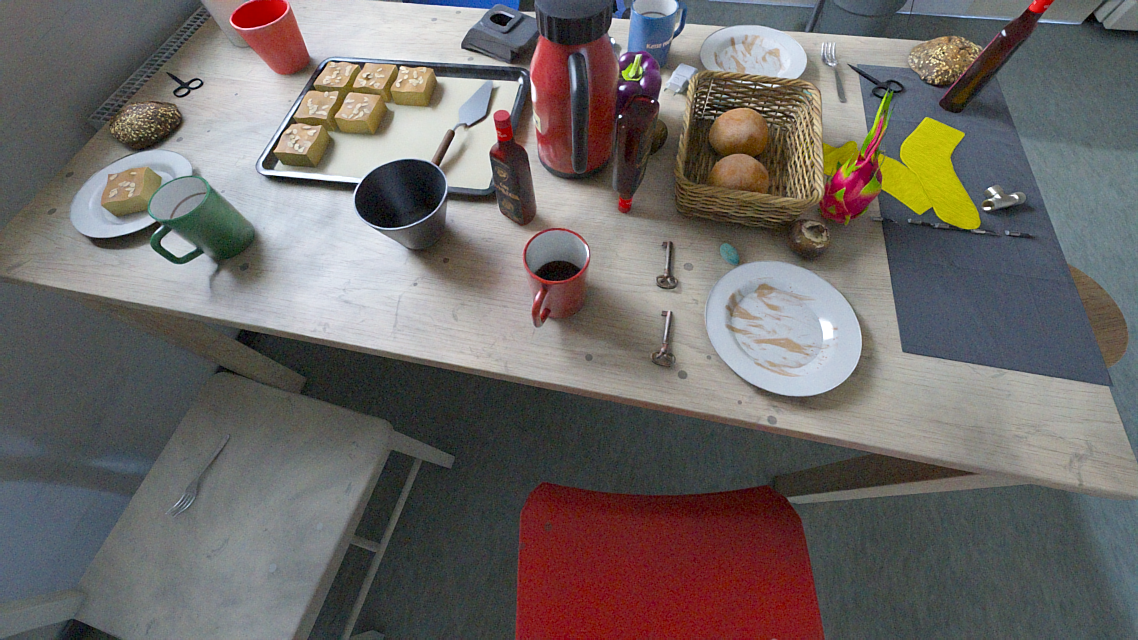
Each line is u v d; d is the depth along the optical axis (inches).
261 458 31.34
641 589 26.75
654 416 49.08
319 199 27.10
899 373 20.34
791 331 21.35
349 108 29.10
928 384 20.04
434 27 35.14
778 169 26.09
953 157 26.21
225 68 33.89
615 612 26.24
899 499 44.09
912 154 26.36
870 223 24.32
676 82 29.60
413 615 41.47
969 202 24.52
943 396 19.75
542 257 22.08
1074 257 55.92
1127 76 70.77
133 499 30.44
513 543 43.88
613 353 21.46
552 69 20.99
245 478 30.74
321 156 28.60
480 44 32.37
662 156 27.42
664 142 26.60
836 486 34.14
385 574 43.15
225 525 29.39
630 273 23.55
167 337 35.73
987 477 22.08
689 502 29.07
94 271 25.31
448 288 23.65
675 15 28.30
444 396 51.30
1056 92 69.86
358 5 37.18
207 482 30.74
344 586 42.84
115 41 36.81
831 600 40.49
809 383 19.66
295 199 27.19
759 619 25.50
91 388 39.35
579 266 22.31
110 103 35.79
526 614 25.69
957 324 21.29
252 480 30.66
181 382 47.65
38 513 37.07
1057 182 61.57
